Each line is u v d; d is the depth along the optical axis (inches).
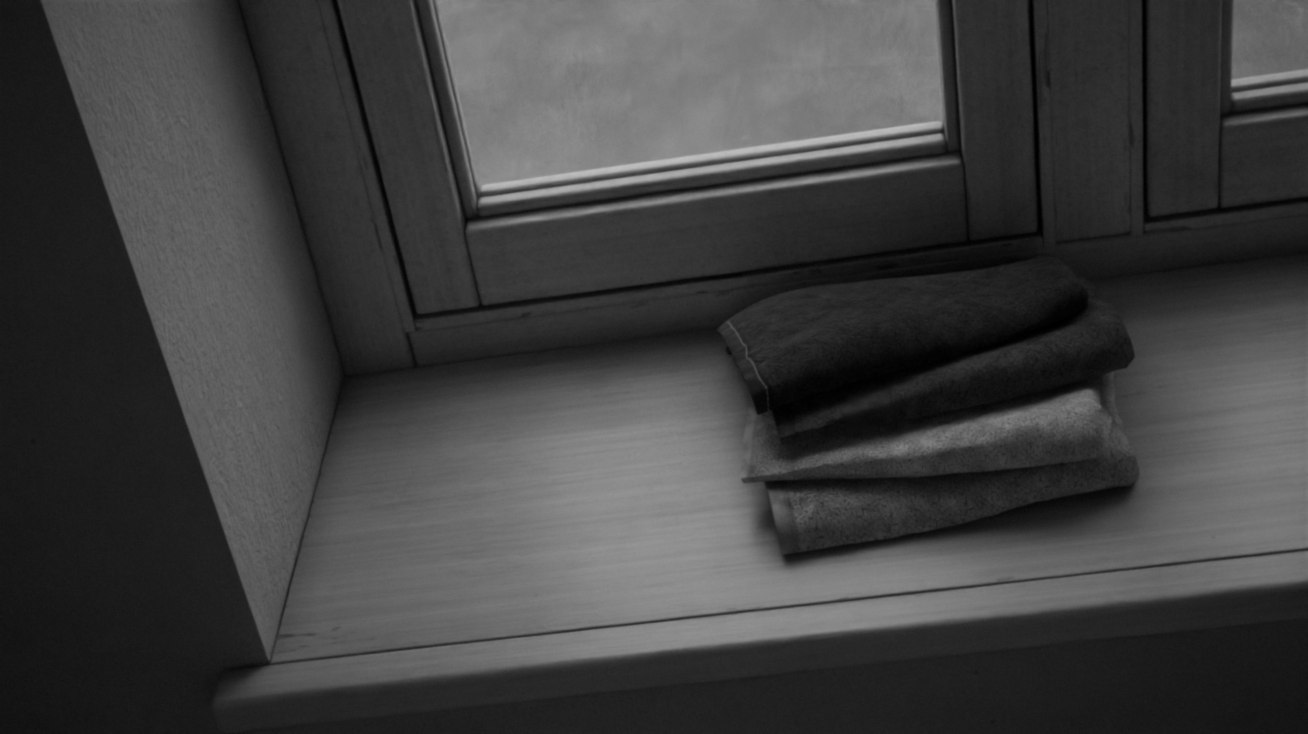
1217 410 41.56
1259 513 38.81
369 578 42.02
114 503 38.23
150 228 36.21
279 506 42.26
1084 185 44.80
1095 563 38.49
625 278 46.62
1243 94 44.10
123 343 36.08
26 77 33.05
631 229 45.85
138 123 36.15
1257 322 43.75
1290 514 38.63
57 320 35.83
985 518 40.11
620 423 44.89
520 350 47.89
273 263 43.64
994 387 40.40
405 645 40.10
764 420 41.90
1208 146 44.14
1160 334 44.02
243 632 40.05
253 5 42.94
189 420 37.23
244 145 42.41
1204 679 39.93
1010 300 41.51
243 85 42.78
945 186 44.93
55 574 39.32
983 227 45.51
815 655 38.41
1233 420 41.21
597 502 42.73
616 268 46.47
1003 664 39.87
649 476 43.14
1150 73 43.19
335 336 47.85
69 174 34.09
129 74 35.94
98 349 36.17
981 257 46.00
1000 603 38.06
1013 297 41.58
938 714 40.72
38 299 35.59
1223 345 43.30
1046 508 40.02
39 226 34.71
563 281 46.72
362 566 42.38
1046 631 37.86
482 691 39.24
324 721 39.88
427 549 42.46
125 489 38.03
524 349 47.87
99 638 40.27
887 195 45.11
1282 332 43.31
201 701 41.20
